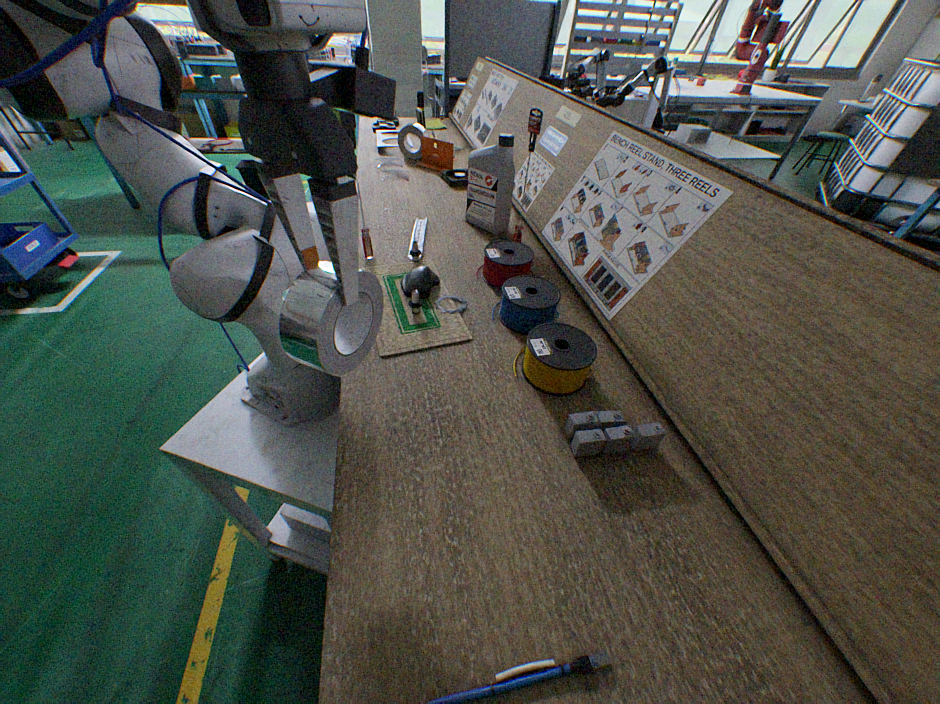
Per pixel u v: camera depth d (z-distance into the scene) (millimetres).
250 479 654
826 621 389
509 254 866
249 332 1893
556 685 363
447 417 595
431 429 576
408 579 424
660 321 664
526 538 464
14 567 1083
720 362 560
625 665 377
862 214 3180
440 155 1493
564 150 1072
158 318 1936
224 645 978
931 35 5433
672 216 699
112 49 473
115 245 2460
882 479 392
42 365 1658
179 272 475
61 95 457
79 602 1030
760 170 4601
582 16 2645
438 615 400
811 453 445
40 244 2040
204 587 1071
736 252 582
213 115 4504
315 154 275
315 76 307
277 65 265
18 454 1341
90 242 2472
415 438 563
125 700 893
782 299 512
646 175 780
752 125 5614
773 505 463
